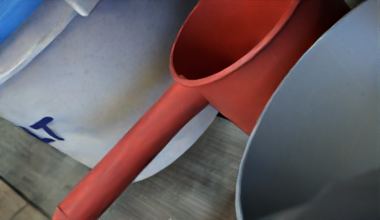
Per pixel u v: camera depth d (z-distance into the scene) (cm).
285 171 65.0
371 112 67.5
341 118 67.3
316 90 67.0
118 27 82.2
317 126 66.8
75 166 102.7
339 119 67.3
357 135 67.5
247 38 81.2
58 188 102.3
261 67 69.5
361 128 67.5
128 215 89.3
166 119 73.1
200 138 89.0
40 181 106.3
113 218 90.8
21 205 106.0
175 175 88.0
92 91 83.6
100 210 73.1
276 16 80.9
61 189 101.7
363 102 67.4
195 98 73.2
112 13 81.6
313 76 66.9
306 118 66.7
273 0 80.1
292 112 66.5
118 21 82.1
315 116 66.9
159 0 84.9
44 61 81.0
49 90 82.9
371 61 66.9
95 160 90.3
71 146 89.0
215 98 72.6
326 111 67.1
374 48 66.6
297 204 64.1
